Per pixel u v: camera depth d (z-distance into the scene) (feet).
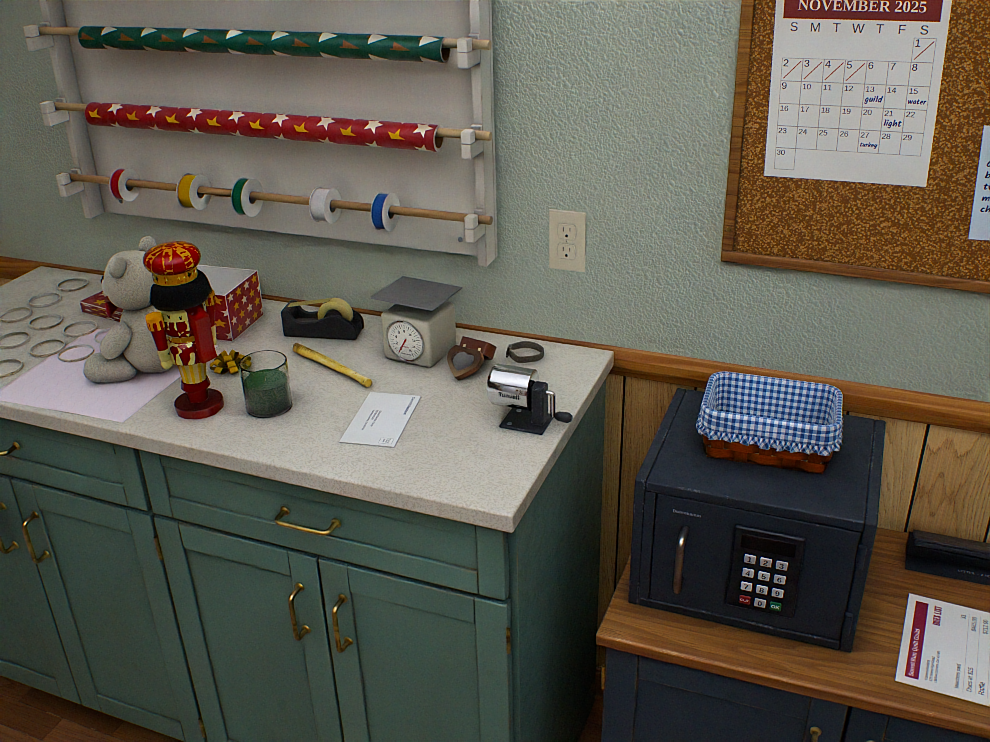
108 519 5.903
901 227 5.119
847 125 4.991
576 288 6.034
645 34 5.198
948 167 4.900
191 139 6.473
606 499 6.670
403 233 6.195
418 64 5.643
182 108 6.111
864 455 5.140
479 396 5.601
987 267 5.045
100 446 5.620
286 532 5.354
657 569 5.219
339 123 5.705
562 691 6.328
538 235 5.968
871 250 5.232
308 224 6.432
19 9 6.642
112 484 5.737
